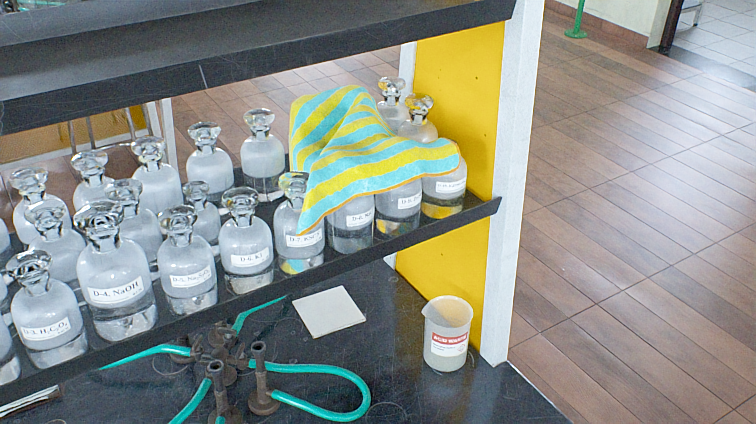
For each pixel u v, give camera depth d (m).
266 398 1.246
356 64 4.570
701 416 2.258
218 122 3.875
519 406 1.266
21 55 0.861
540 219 3.154
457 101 1.195
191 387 1.291
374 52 4.744
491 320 1.300
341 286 1.520
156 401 1.263
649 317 2.636
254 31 0.940
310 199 0.943
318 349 1.375
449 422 1.235
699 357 2.471
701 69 4.589
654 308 2.678
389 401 1.271
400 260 1.557
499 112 1.097
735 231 3.102
